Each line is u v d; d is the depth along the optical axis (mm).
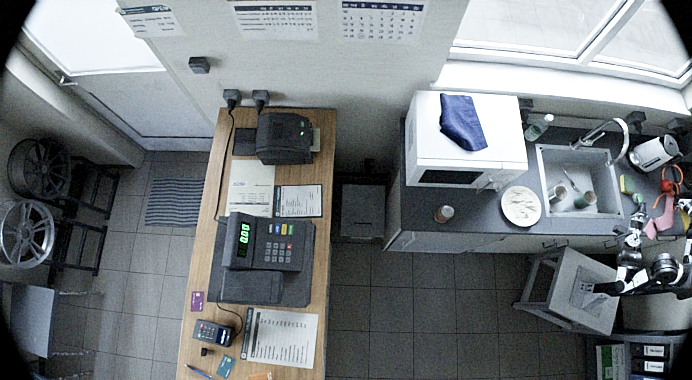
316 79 1399
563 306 1748
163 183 2467
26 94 1469
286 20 1085
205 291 1319
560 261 1849
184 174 2498
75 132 1917
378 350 2113
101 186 2465
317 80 1405
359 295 2223
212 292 1218
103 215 2389
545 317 2042
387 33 1128
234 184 1466
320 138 1541
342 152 2108
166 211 2397
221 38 1170
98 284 2223
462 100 1350
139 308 2178
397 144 1967
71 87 1695
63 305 2165
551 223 1465
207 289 1321
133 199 2432
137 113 2020
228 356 1239
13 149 1703
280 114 1392
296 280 1234
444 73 1387
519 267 2282
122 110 1982
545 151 1615
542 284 2243
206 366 1226
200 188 2455
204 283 1329
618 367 1910
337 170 2417
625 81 1398
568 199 1663
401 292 2230
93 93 1787
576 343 2109
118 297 2198
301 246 1253
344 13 1050
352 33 1136
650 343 1527
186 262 2286
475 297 2219
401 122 1627
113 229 2355
